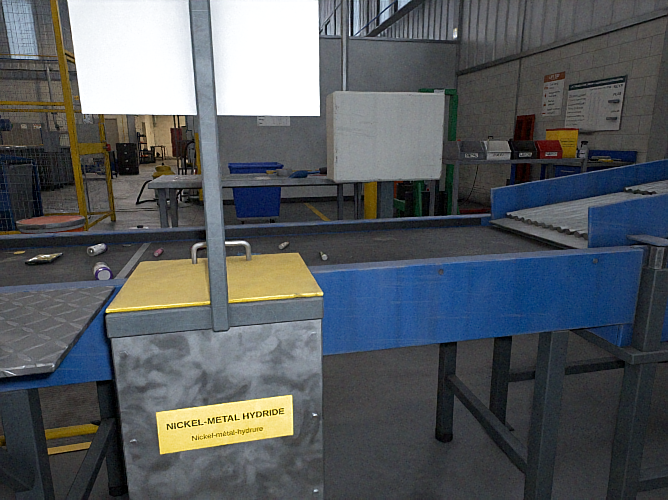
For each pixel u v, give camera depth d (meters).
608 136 5.470
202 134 0.580
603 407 2.032
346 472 1.640
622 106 5.248
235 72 0.596
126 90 0.573
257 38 0.593
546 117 6.503
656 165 1.708
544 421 1.178
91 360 0.890
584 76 5.786
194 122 8.038
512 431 1.866
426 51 8.674
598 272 1.114
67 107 5.185
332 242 1.383
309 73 0.617
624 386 1.231
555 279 1.091
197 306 0.646
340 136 1.534
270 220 6.461
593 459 1.705
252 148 8.350
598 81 5.554
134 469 0.683
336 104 1.508
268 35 0.595
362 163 1.571
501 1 7.407
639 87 5.036
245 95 0.605
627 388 1.222
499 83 7.568
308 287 0.713
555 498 1.522
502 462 1.688
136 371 0.651
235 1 0.578
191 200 9.130
